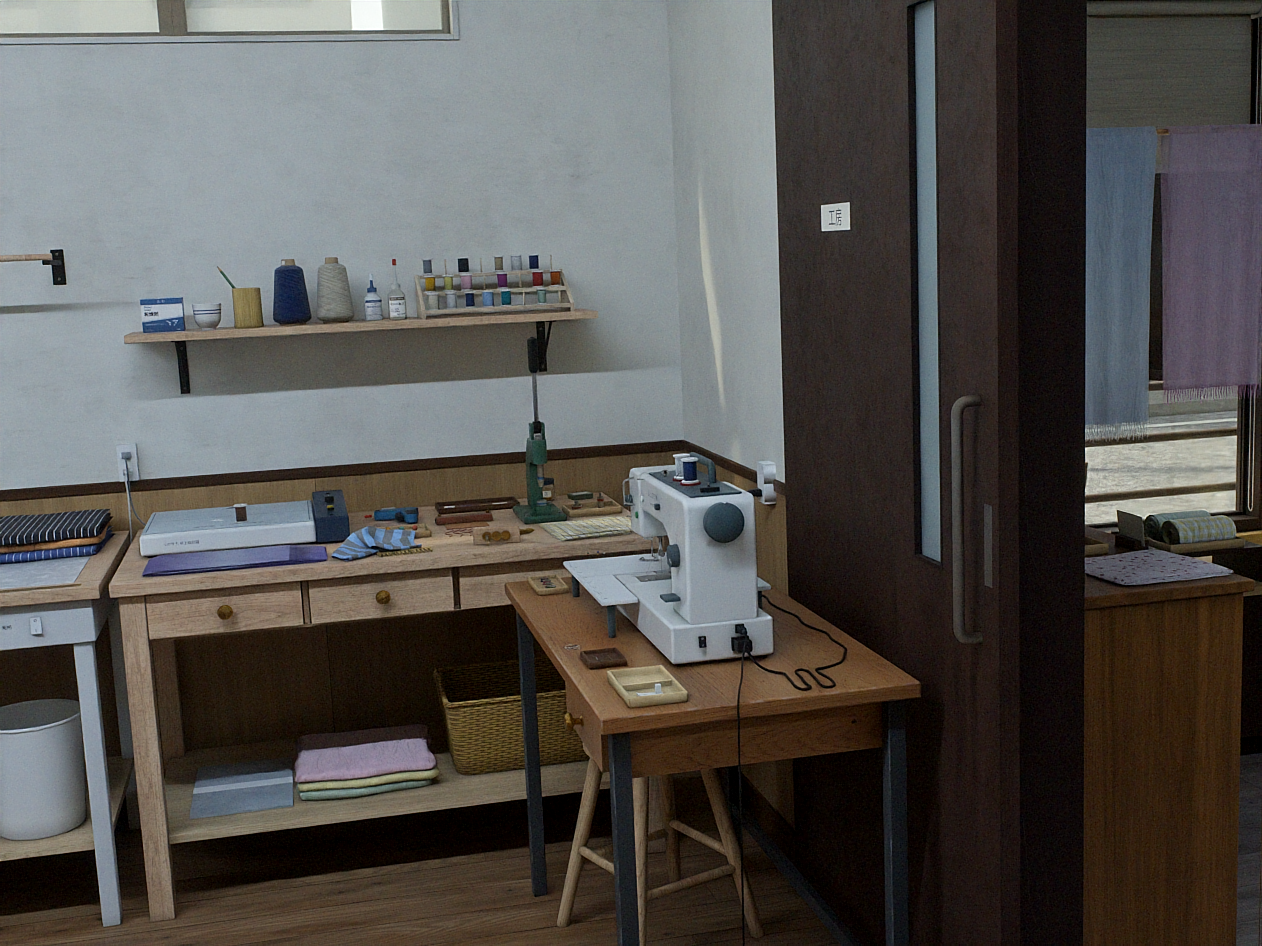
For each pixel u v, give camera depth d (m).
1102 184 4.115
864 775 2.897
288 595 3.345
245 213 3.873
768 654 2.669
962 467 2.292
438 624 4.147
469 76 3.957
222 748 3.987
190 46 3.785
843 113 2.738
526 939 3.211
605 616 2.999
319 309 3.820
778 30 3.048
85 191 3.775
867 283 2.689
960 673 2.431
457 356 4.054
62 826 3.397
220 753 3.947
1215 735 2.651
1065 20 2.231
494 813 3.946
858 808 2.943
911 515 2.576
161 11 3.803
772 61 3.248
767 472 3.443
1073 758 2.414
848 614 2.914
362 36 3.872
